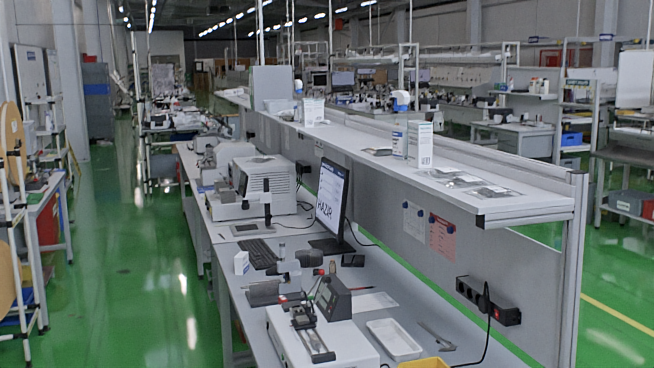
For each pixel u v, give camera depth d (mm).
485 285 1855
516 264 1789
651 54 8767
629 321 3998
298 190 4310
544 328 1681
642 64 8754
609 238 5784
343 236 2971
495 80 15300
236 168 3688
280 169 3542
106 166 10427
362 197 3079
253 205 3536
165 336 3931
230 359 3187
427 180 1740
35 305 3942
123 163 10698
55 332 4025
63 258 5551
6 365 3598
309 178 4106
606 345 3679
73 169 10204
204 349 3742
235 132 10567
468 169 1893
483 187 1632
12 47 7045
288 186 3577
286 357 1768
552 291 1633
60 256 5611
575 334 1583
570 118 7699
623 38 11472
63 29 10576
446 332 2051
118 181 9088
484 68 15542
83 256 5596
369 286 2453
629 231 5994
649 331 3849
